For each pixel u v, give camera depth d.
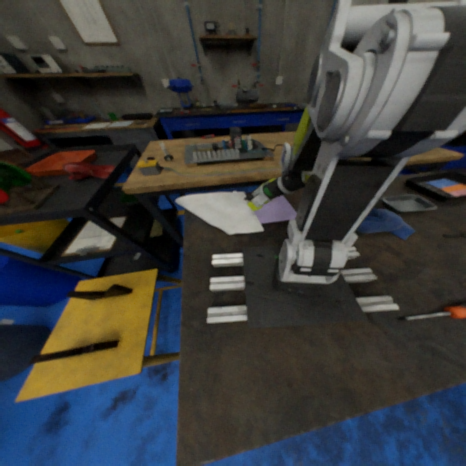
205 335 0.287
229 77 1.978
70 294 0.512
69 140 2.123
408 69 0.069
